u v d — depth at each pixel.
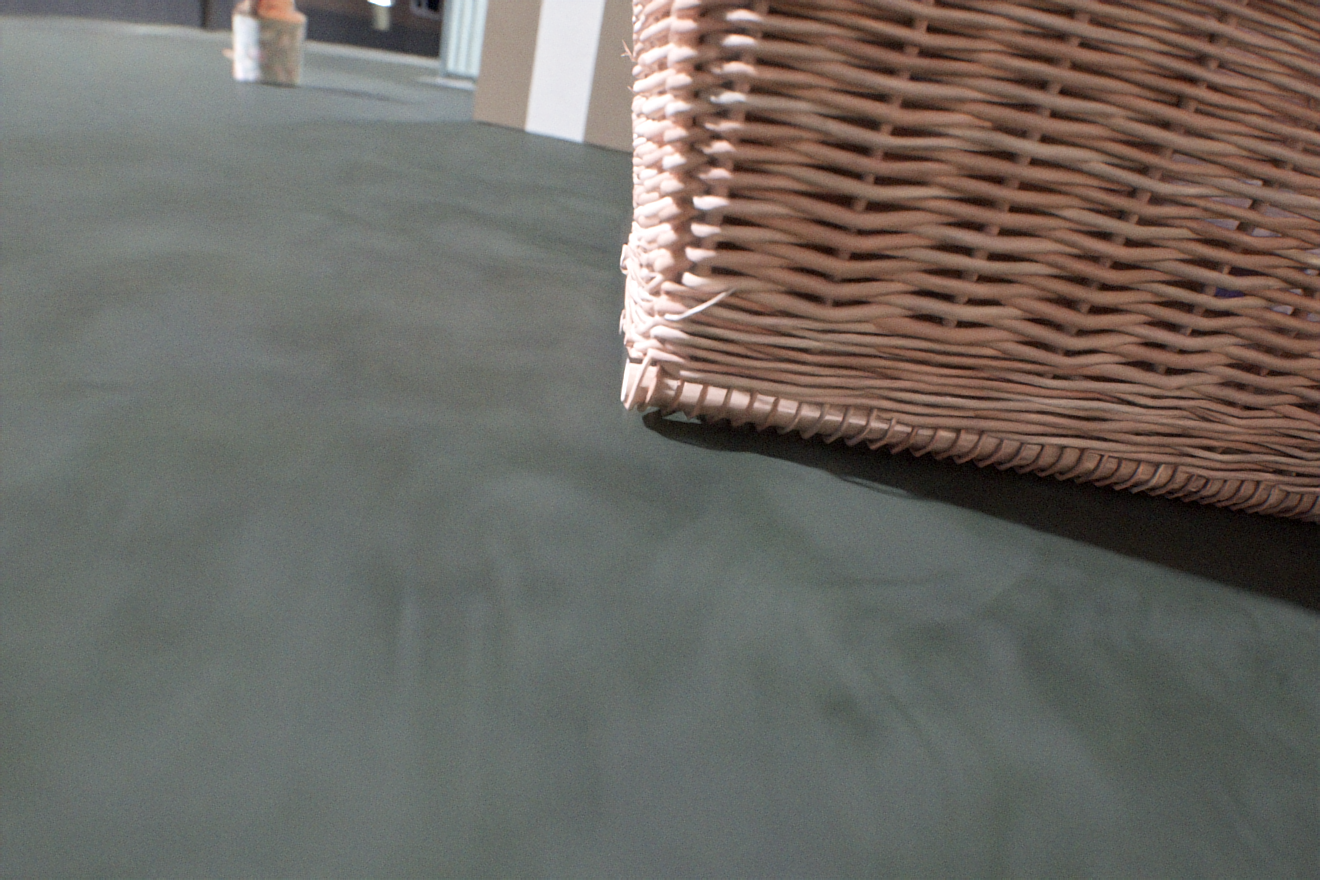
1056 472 0.412
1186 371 0.398
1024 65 0.288
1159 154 0.311
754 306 0.357
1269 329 0.382
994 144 0.308
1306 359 0.375
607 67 1.862
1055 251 0.340
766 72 0.291
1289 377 0.381
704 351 0.361
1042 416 0.383
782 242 0.340
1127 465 0.403
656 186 0.345
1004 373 0.377
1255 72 0.288
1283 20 0.272
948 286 0.345
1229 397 0.385
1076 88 0.299
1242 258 0.334
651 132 0.335
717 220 0.332
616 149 1.993
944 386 0.375
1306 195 0.334
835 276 0.348
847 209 0.325
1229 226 0.345
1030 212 0.344
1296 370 0.374
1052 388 0.380
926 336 0.361
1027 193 0.319
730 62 0.292
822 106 0.304
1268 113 0.298
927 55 0.303
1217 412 0.392
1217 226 0.329
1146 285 0.351
